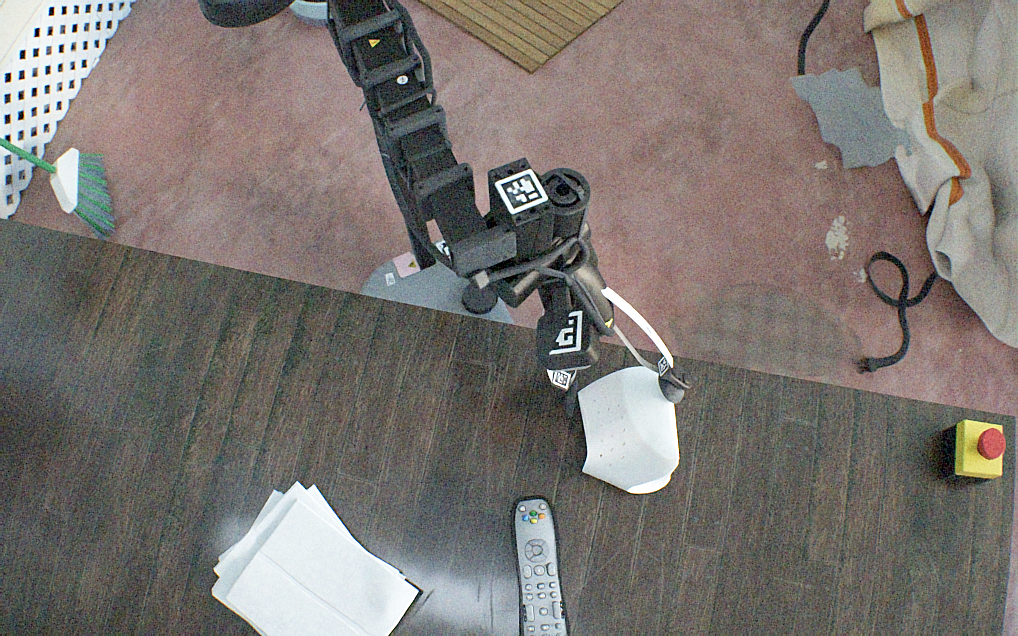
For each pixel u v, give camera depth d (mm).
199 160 1883
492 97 1962
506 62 2016
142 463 812
